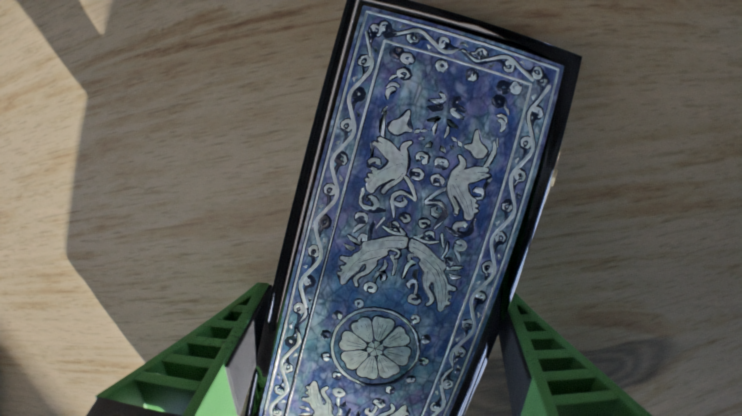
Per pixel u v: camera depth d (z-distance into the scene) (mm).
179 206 155
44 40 151
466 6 138
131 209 157
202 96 149
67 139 156
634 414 83
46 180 159
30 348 172
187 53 148
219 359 108
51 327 169
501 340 133
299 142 149
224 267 157
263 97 148
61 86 153
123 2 147
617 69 136
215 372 103
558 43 137
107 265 161
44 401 176
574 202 144
